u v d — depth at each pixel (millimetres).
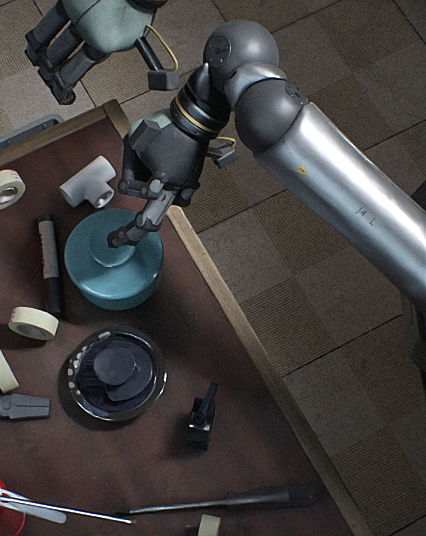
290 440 1245
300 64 2051
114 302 1270
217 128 1108
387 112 2008
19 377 1280
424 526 1717
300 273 1887
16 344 1296
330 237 1912
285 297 1870
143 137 1102
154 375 1260
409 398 1797
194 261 1333
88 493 1226
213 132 1111
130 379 1243
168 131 1108
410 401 1795
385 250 1014
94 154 1394
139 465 1237
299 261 1895
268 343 1838
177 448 1244
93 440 1249
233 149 1197
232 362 1282
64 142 1401
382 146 1981
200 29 2085
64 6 991
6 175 1325
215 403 1263
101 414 1236
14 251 1343
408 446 1766
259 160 1048
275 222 1925
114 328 1276
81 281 1250
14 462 1241
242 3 2107
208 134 1108
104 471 1235
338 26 2082
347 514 1211
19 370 1283
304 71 2045
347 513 1211
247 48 1052
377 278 1880
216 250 1906
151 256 1257
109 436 1251
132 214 1282
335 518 1211
